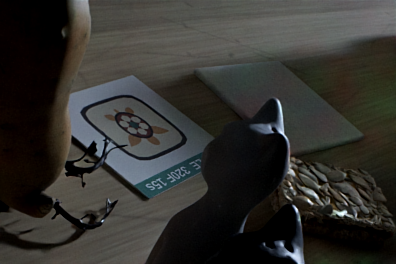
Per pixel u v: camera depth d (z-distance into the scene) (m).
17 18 0.261
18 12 0.260
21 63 0.272
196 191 0.412
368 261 0.432
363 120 0.574
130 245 0.356
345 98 0.591
